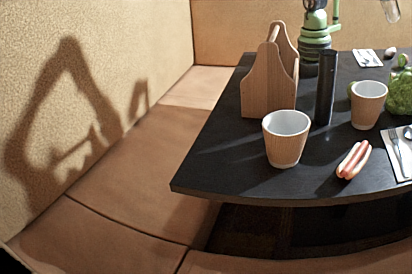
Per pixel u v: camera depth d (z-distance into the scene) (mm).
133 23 1167
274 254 675
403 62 878
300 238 745
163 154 926
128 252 406
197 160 528
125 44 1095
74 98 754
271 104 682
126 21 1113
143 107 1207
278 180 445
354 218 782
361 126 566
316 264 352
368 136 533
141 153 922
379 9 1546
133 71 1141
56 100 669
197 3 1835
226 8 1792
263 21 1746
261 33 1762
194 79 1686
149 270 349
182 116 1237
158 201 660
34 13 626
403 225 590
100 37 933
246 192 418
